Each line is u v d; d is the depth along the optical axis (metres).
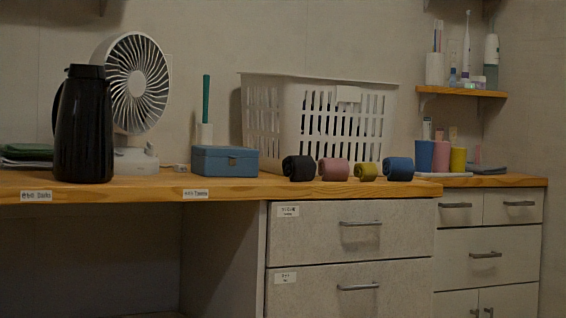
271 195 2.089
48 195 1.775
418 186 2.362
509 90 3.100
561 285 2.883
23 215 2.239
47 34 2.262
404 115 2.991
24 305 2.277
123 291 2.435
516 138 3.068
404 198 2.535
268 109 2.383
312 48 2.749
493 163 3.169
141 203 2.427
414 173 2.605
